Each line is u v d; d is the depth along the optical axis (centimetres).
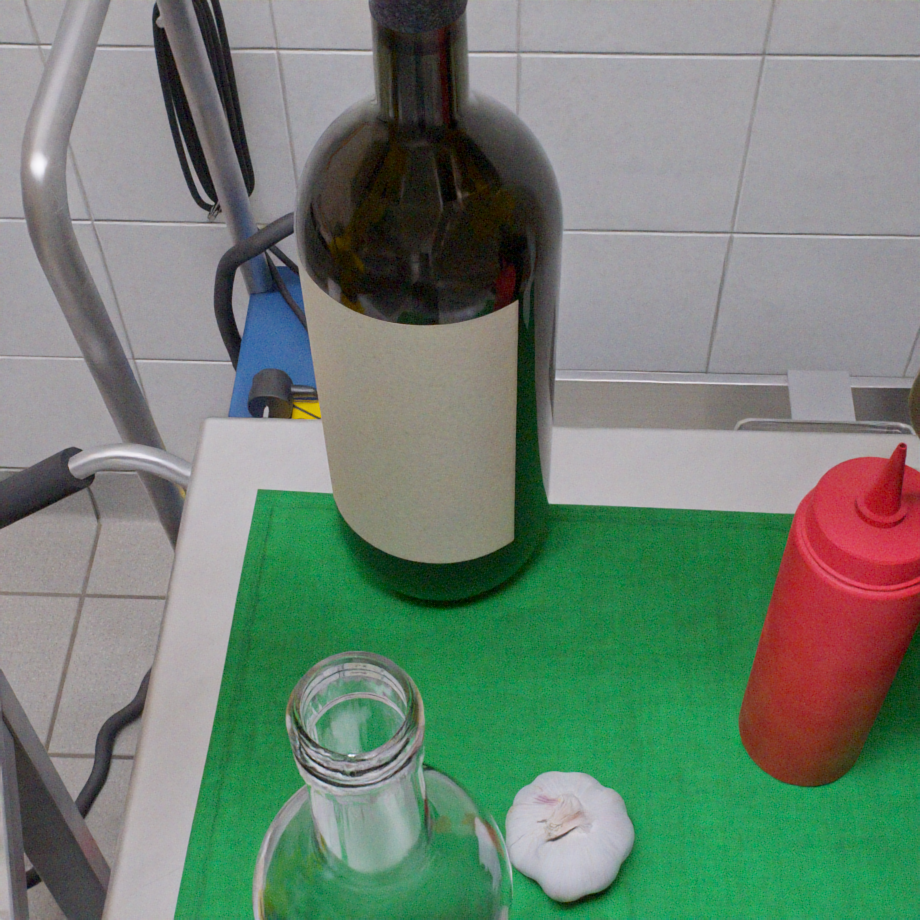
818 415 142.2
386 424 56.8
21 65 126.8
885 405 146.9
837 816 61.8
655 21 119.9
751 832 61.4
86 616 173.4
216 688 66.2
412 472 58.8
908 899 58.9
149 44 124.3
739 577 69.0
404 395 55.0
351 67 125.0
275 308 131.8
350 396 56.7
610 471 73.0
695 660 66.4
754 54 122.1
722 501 71.7
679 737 64.1
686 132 128.8
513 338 53.9
